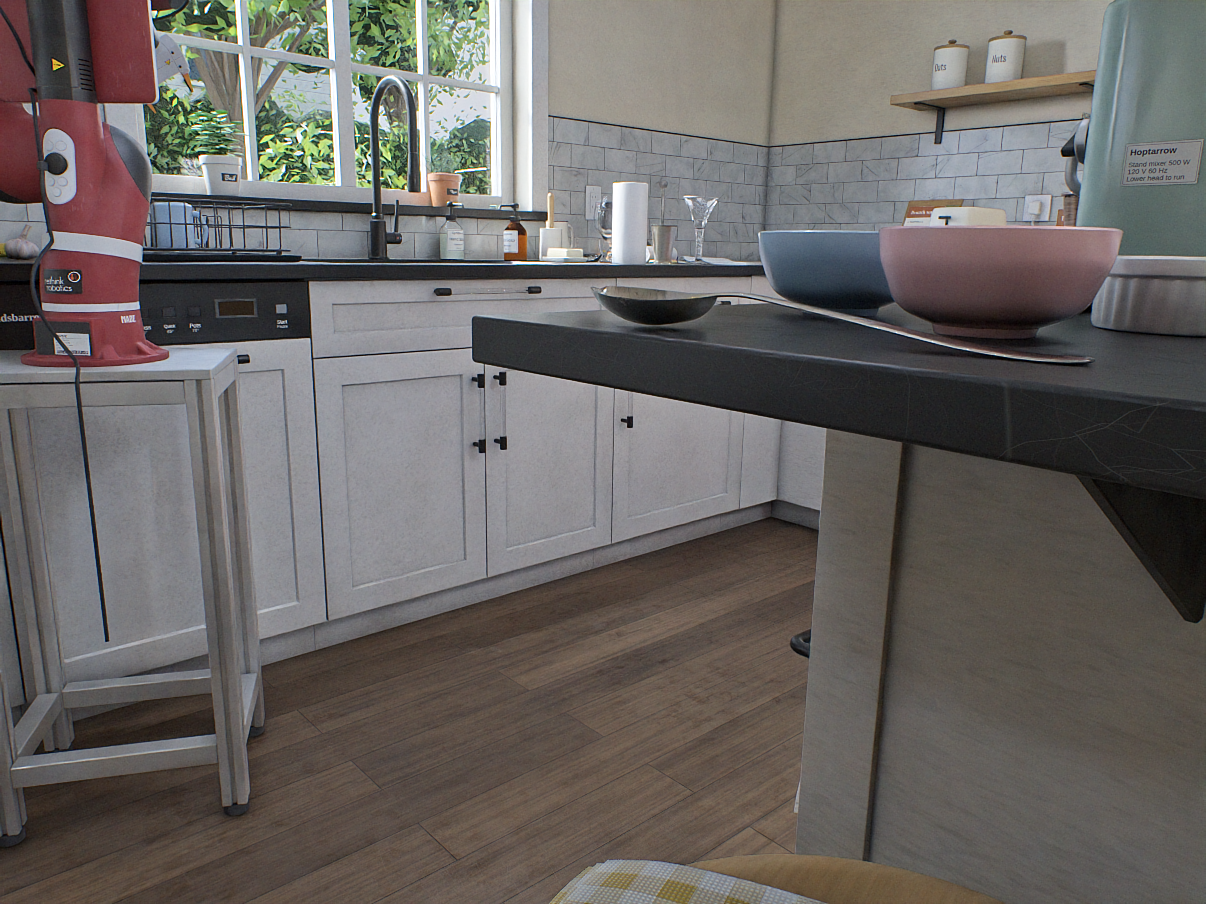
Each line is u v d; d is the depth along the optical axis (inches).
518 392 91.69
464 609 94.92
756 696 77.50
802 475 121.14
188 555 72.31
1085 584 25.63
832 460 31.10
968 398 12.68
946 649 29.21
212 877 54.21
